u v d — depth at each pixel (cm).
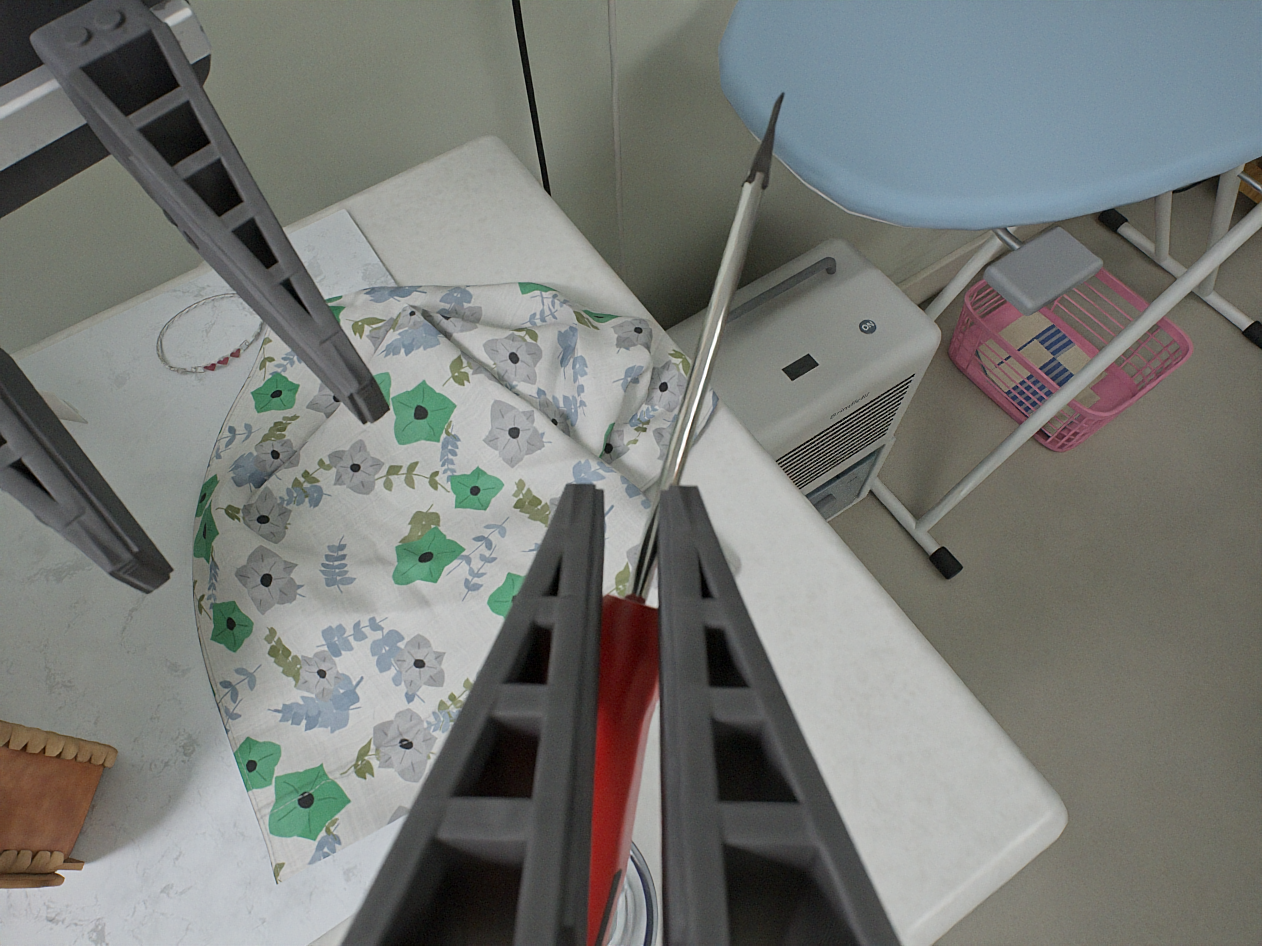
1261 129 51.3
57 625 41.5
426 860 6.4
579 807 6.8
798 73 54.8
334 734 38.5
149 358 48.9
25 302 59.3
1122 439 140.7
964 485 125.4
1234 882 110.0
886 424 110.6
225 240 12.9
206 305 50.6
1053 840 36.7
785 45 56.1
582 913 6.9
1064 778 116.5
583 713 7.6
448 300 48.1
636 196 88.3
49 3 14.2
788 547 42.6
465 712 7.5
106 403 47.5
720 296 11.5
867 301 98.9
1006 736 38.4
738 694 7.7
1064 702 121.2
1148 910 108.8
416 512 42.4
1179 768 116.6
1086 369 112.3
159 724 39.1
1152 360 138.8
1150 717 119.9
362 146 65.1
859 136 51.9
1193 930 107.6
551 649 8.2
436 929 6.9
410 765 37.7
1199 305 153.0
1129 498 135.7
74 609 41.9
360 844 36.5
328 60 58.5
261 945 34.8
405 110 64.9
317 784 37.5
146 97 14.7
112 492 12.8
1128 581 129.3
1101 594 128.5
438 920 6.9
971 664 124.1
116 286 62.3
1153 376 146.2
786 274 101.1
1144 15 56.4
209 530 40.7
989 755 37.7
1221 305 150.1
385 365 44.0
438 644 38.1
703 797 6.8
